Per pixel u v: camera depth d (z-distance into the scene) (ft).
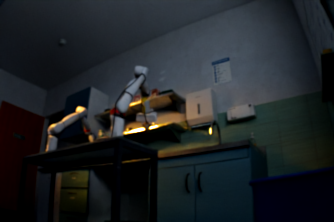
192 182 5.469
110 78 11.679
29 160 6.362
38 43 10.706
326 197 1.243
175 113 8.877
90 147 4.854
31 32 9.893
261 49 7.726
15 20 8.993
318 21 3.581
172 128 8.065
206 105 7.765
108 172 8.199
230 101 7.814
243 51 8.095
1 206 10.618
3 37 9.926
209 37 9.110
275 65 7.283
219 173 5.187
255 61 7.727
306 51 6.795
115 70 11.662
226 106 7.840
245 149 5.040
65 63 12.499
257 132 7.002
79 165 6.641
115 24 9.895
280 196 1.409
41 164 7.040
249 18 8.355
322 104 6.107
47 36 10.293
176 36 10.106
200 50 9.152
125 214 8.422
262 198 1.484
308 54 6.732
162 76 9.802
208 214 5.011
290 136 6.405
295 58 6.953
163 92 8.473
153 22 9.844
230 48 8.429
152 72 10.190
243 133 7.241
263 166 5.988
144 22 9.836
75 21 9.547
